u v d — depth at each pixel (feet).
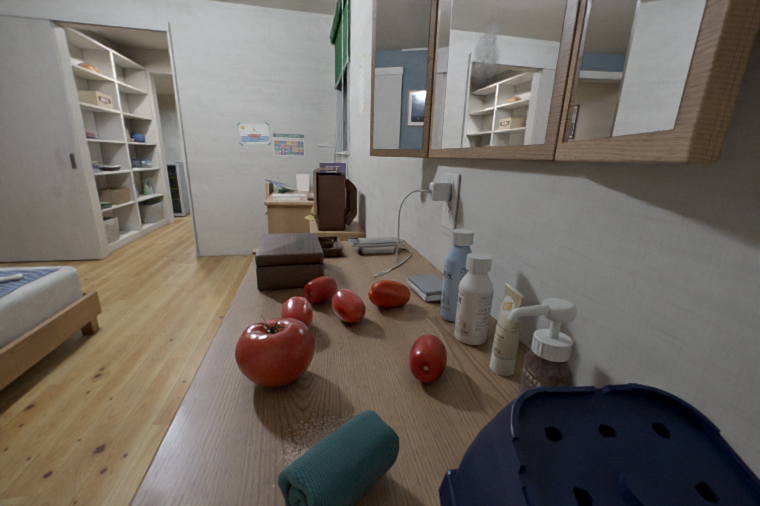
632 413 0.400
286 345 1.178
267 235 2.613
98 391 4.935
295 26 10.201
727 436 0.851
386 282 1.927
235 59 10.115
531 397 0.416
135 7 9.289
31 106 9.296
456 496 0.544
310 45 10.424
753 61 0.779
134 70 14.412
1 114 9.209
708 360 0.886
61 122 9.535
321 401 1.214
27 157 9.596
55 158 9.740
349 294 1.771
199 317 7.229
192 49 9.824
